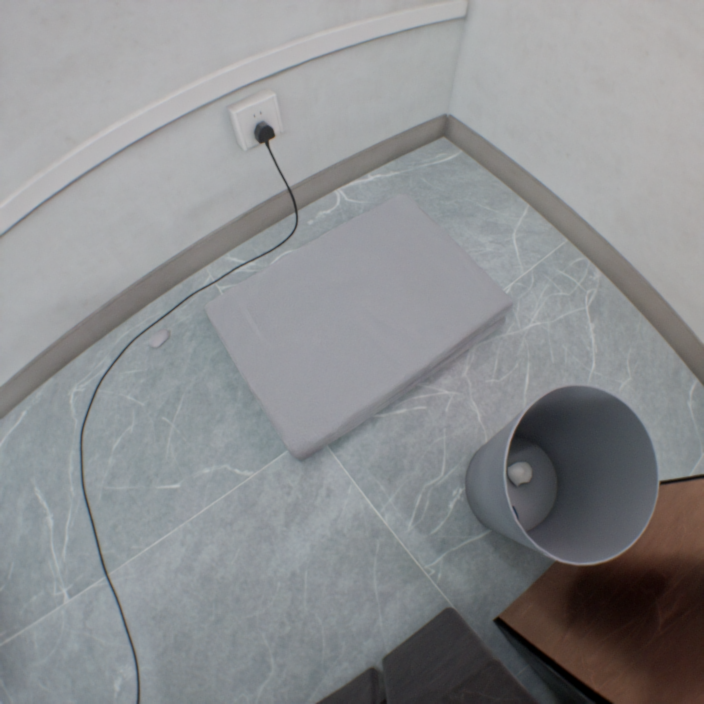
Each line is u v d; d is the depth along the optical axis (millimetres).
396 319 688
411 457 692
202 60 488
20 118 365
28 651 508
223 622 573
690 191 548
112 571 598
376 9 581
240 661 545
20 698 457
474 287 714
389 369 652
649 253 708
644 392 731
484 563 615
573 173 762
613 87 554
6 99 332
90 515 634
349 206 920
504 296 707
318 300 704
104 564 602
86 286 668
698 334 692
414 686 380
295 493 667
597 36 508
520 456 685
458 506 656
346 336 676
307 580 607
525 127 791
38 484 655
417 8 611
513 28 632
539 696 508
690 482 448
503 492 422
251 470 682
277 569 614
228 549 626
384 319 688
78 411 721
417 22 635
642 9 408
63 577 584
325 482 675
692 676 189
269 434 709
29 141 399
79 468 674
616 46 493
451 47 763
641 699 210
